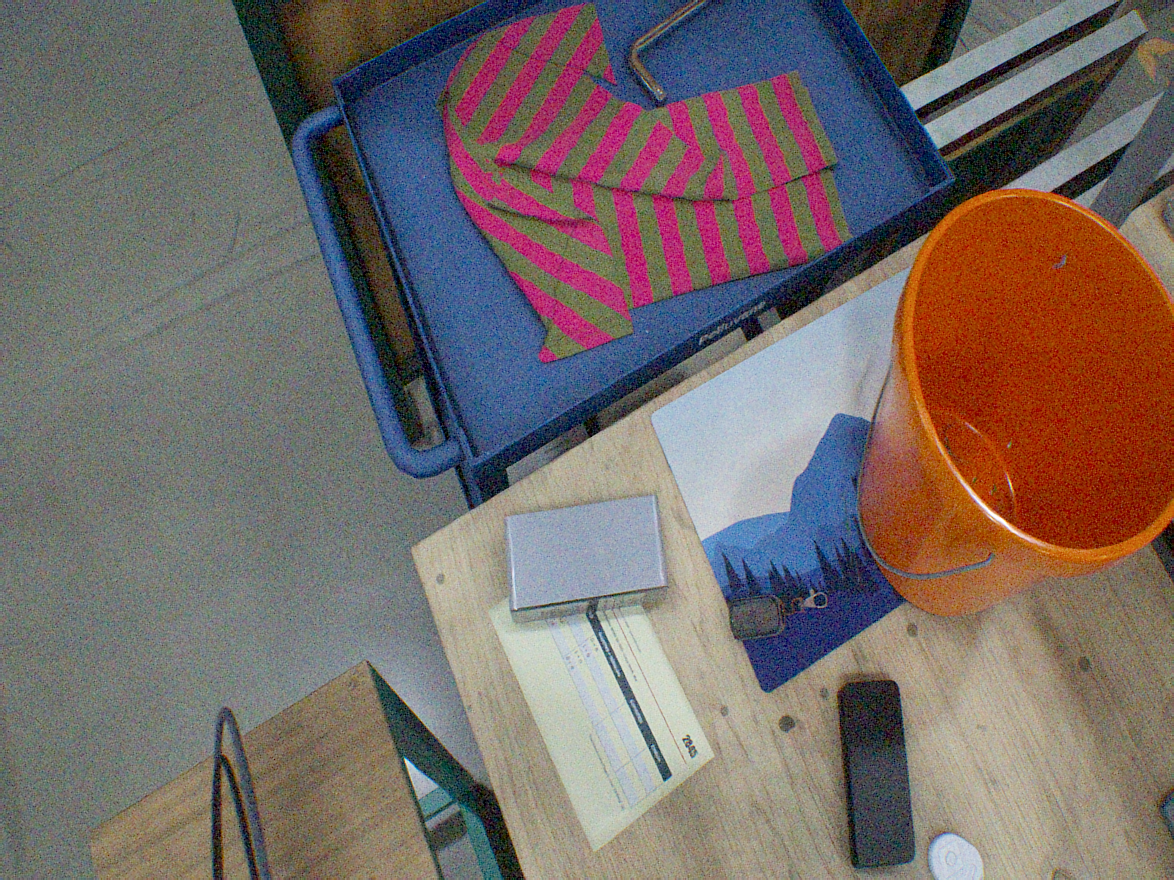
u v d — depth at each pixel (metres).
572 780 0.852
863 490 0.896
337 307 2.002
